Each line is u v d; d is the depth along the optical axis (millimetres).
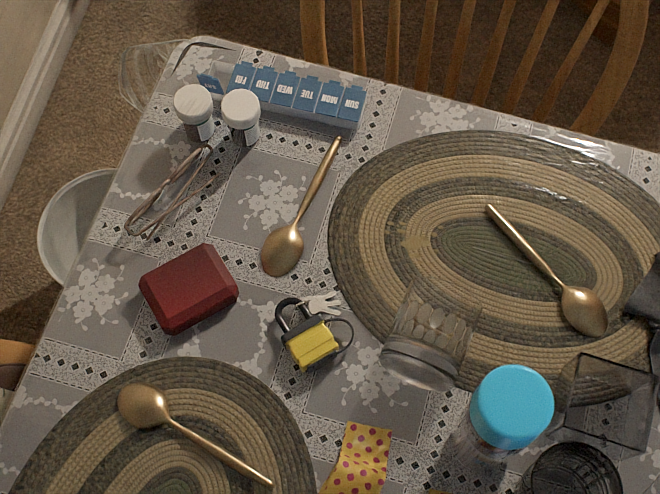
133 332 956
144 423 902
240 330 957
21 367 1233
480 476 897
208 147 1009
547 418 723
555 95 1249
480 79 1279
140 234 974
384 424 917
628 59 1149
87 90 1968
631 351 944
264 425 914
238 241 998
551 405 727
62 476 894
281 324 940
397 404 925
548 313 960
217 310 960
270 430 912
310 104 1042
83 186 1601
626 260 984
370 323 956
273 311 965
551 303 965
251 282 979
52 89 1969
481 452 803
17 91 1842
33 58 1876
